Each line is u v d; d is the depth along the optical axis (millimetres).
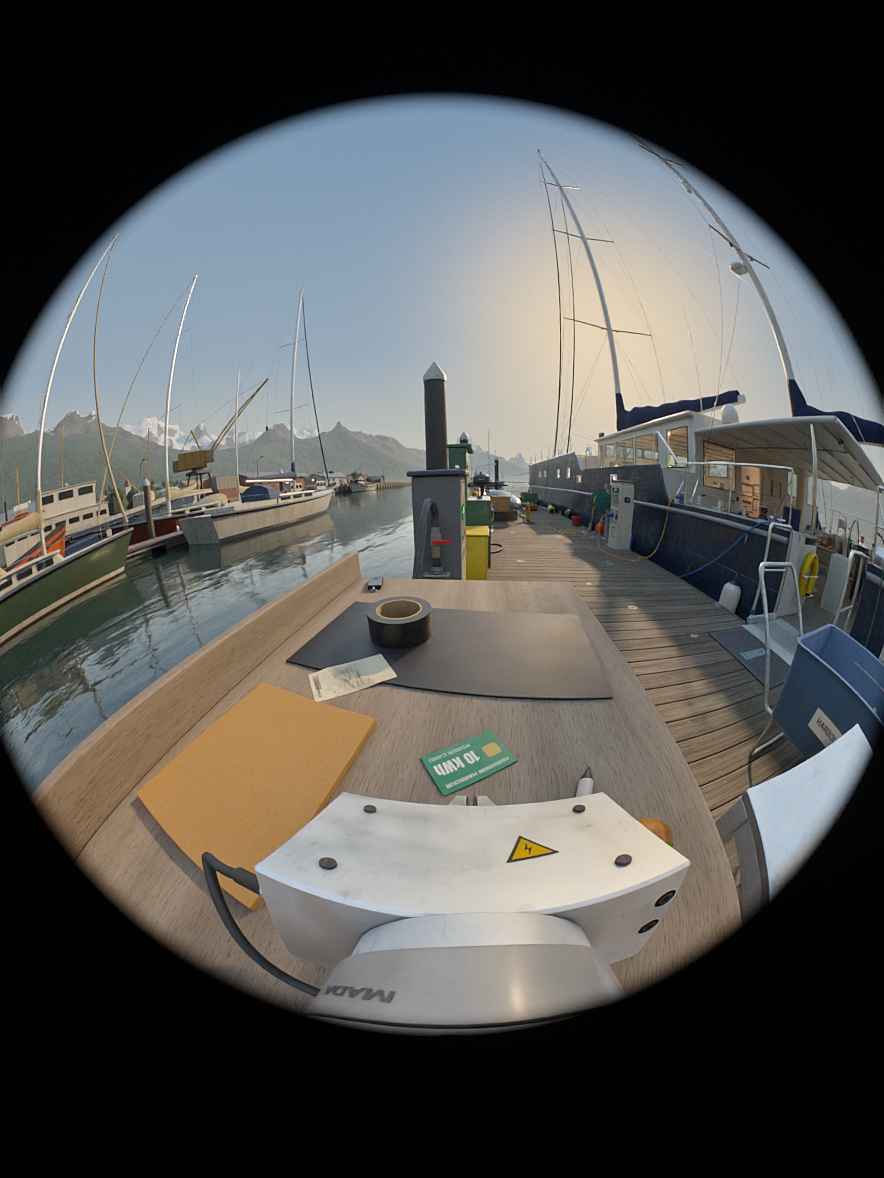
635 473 4783
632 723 265
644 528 4599
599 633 479
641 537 4728
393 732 294
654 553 4258
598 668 376
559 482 10857
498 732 289
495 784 222
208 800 150
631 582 3003
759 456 3225
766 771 448
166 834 92
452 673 398
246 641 378
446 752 264
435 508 1415
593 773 213
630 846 51
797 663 445
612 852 52
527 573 3491
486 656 436
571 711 307
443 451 4894
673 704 1143
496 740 276
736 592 2141
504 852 67
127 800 96
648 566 3569
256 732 255
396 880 51
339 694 354
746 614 2055
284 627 481
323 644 473
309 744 253
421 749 270
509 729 292
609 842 59
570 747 253
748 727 752
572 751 247
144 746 159
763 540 1800
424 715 322
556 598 648
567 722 290
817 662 330
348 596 699
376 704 340
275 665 408
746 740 694
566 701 325
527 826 84
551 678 370
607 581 3086
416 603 528
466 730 296
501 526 7054
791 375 1811
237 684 348
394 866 59
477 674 394
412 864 61
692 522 3161
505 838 77
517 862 59
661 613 2184
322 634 507
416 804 109
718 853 65
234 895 68
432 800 207
